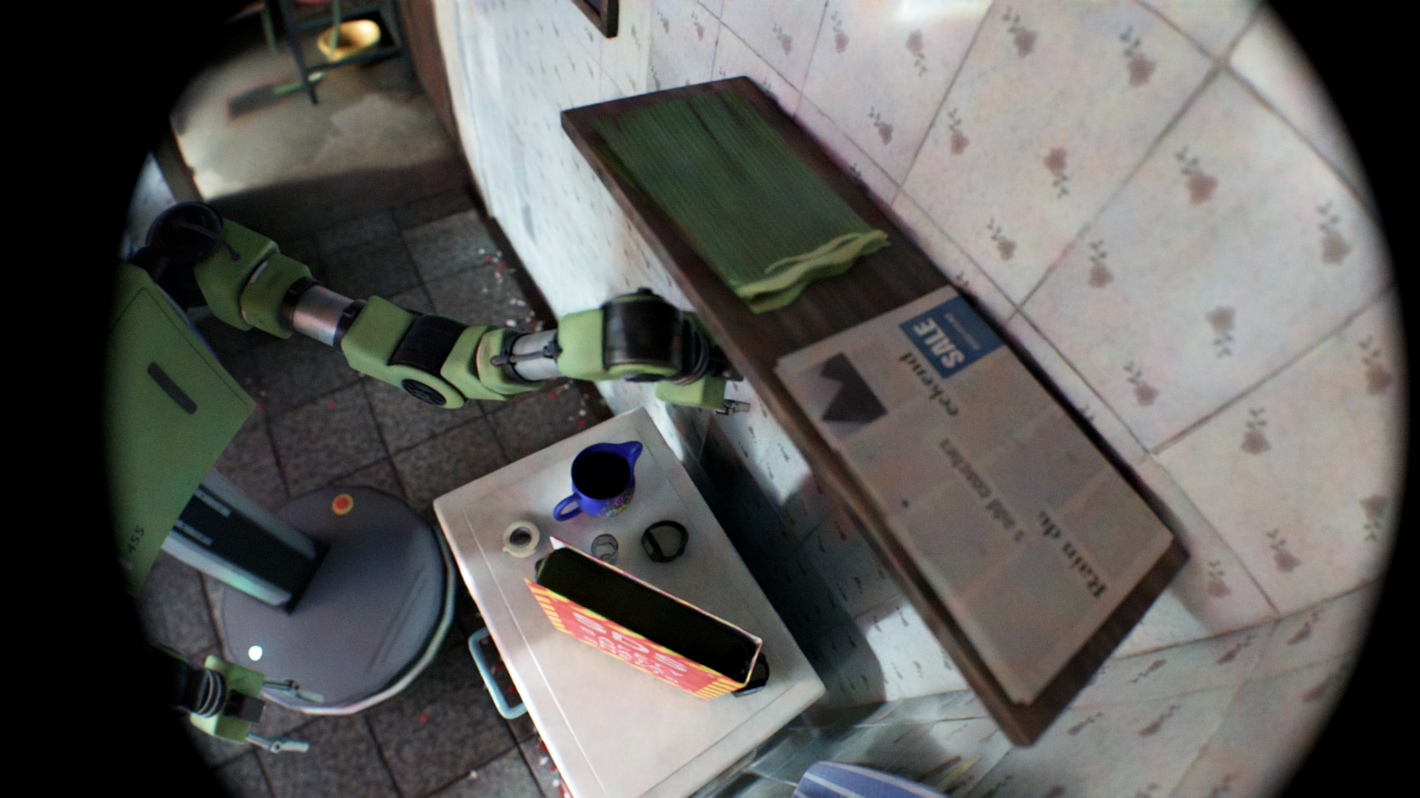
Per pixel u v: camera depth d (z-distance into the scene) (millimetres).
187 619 1270
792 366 408
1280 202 282
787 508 1016
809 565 1041
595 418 1823
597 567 616
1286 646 328
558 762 763
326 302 605
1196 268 338
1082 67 343
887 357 435
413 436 1669
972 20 389
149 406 508
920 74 446
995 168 429
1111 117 342
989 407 433
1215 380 355
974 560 365
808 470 890
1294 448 325
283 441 1570
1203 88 291
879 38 461
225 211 1928
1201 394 366
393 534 1280
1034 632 348
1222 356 345
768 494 1062
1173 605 446
